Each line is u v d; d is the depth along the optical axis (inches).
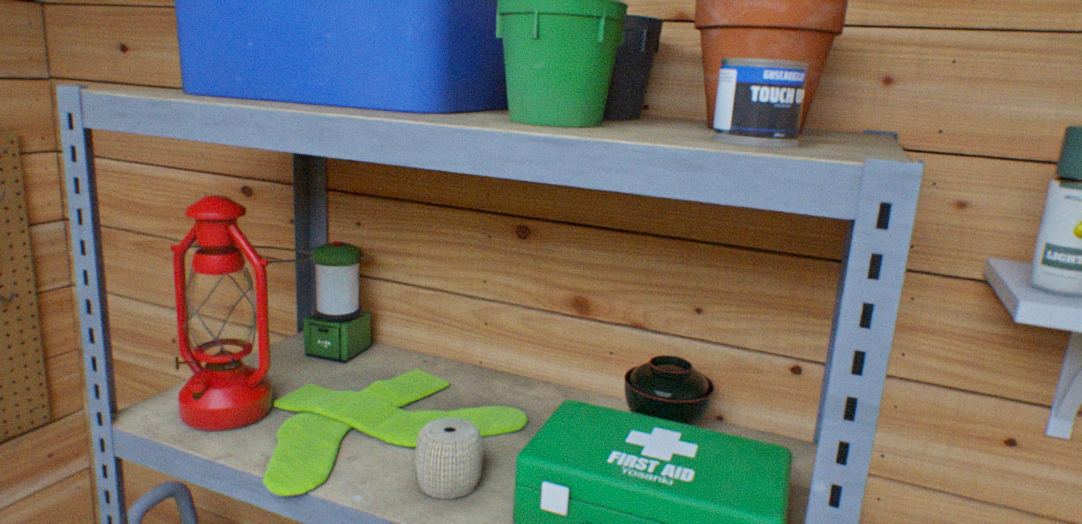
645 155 22.76
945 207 34.51
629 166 23.03
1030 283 28.93
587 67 26.73
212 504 59.98
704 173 22.15
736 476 28.75
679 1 37.38
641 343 42.08
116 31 53.63
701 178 22.21
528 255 43.83
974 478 36.43
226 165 51.95
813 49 28.40
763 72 23.26
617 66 32.94
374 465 34.14
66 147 33.26
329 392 40.59
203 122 29.78
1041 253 28.34
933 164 34.34
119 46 53.82
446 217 45.58
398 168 46.25
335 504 31.17
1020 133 32.73
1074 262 27.48
